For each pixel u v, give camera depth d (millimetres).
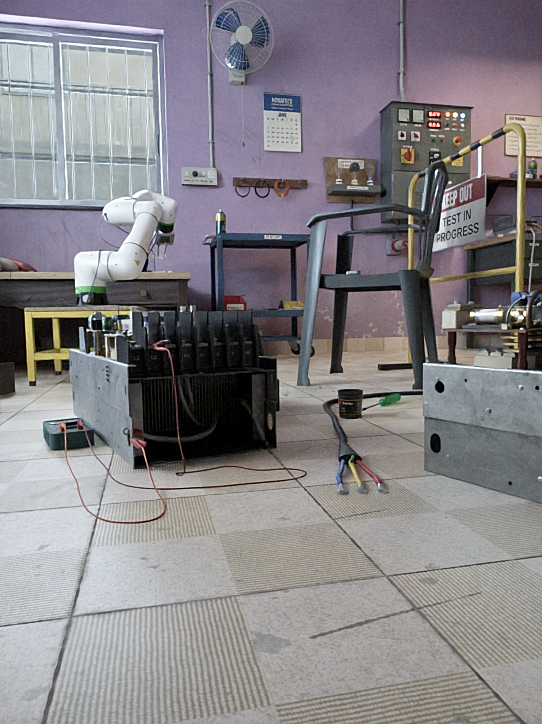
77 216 3600
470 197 2152
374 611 488
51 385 2257
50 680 402
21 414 1561
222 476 914
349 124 3962
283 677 401
